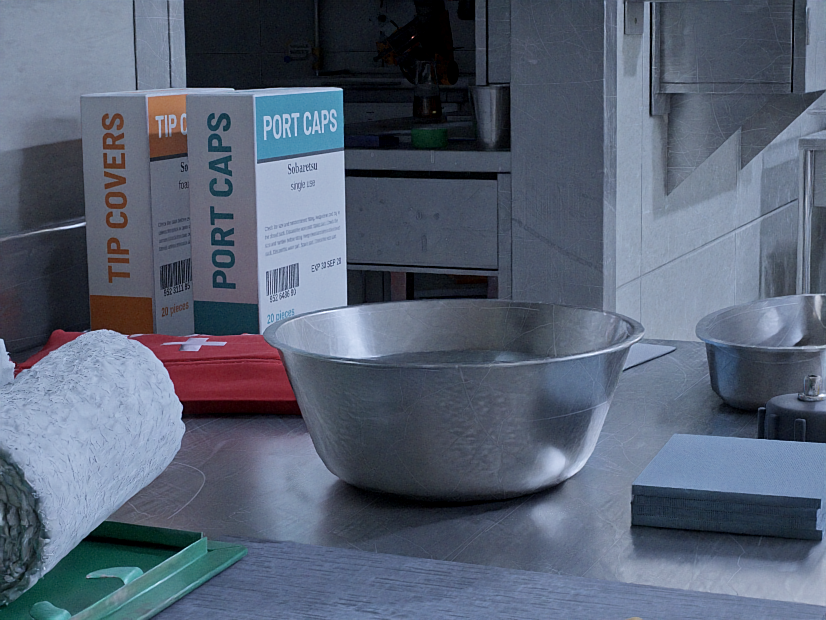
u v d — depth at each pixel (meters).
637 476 0.674
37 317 0.980
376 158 2.306
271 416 0.793
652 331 2.341
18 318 0.963
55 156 1.015
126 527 0.569
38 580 0.533
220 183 0.937
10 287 0.954
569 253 2.108
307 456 0.715
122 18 1.074
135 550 0.565
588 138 2.074
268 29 5.290
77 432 0.523
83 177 1.043
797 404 0.704
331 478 0.678
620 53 2.123
